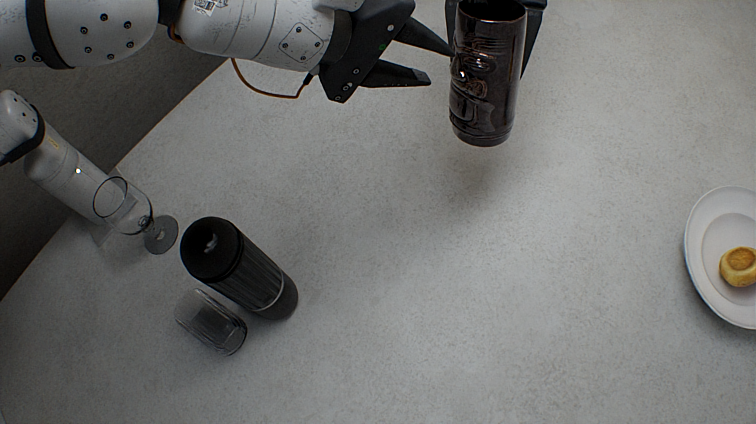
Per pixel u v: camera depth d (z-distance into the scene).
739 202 0.611
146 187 0.833
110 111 1.218
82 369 0.696
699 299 0.596
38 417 0.667
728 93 0.729
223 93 0.899
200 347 0.685
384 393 0.620
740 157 0.674
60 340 0.726
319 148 0.803
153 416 0.647
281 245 0.737
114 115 1.237
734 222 0.616
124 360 0.693
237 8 0.301
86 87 1.108
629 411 0.553
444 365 0.624
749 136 0.686
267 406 0.634
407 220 0.723
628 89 0.763
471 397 0.600
